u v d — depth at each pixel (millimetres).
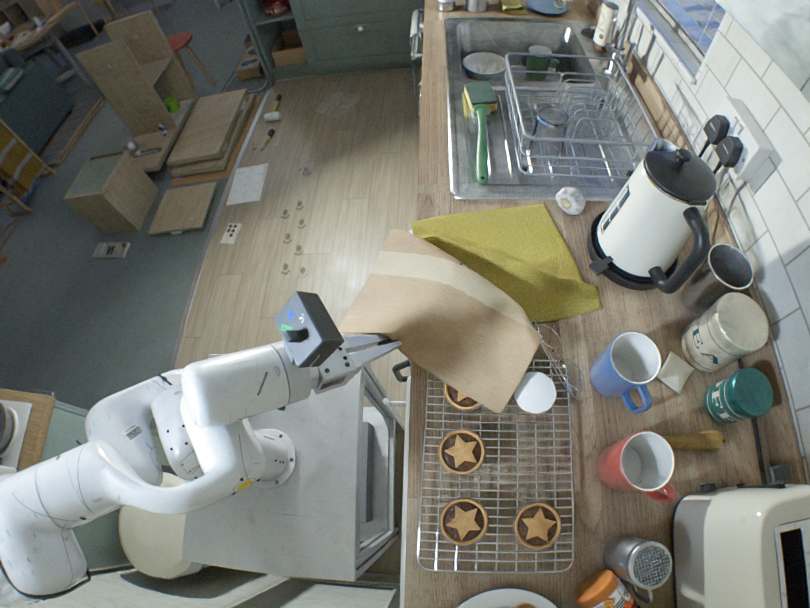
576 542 493
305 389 431
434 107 916
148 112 2097
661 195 502
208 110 2308
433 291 611
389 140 2174
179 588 850
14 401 728
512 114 818
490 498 516
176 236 1978
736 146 544
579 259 697
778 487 362
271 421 792
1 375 1662
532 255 703
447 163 822
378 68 2510
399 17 2107
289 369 415
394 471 1289
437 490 542
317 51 2319
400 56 2363
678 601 421
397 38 2248
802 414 462
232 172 2161
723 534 366
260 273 1821
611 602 400
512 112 814
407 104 2323
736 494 391
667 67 790
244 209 2018
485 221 742
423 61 1021
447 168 815
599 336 629
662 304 646
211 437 394
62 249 2037
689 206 491
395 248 678
